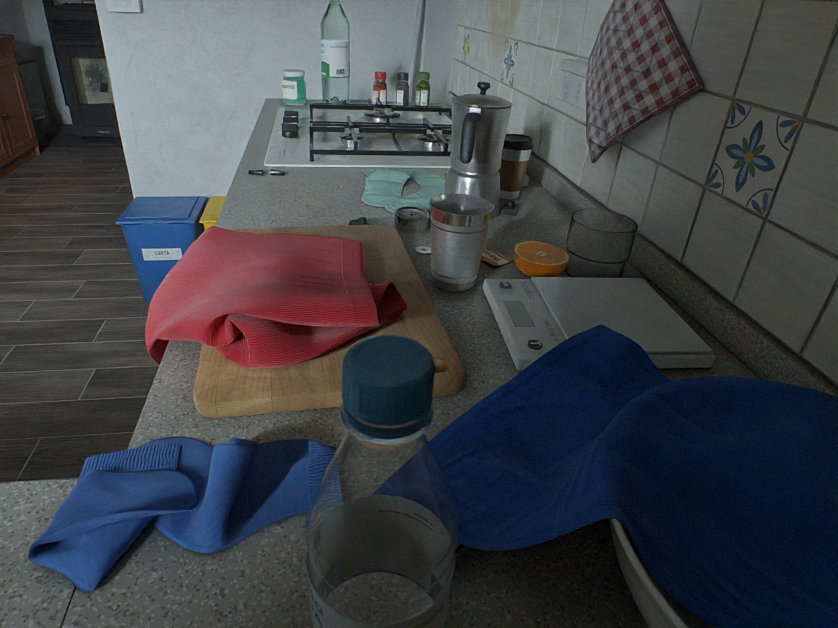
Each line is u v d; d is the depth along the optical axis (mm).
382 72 1642
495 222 890
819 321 493
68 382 1845
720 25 595
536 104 1111
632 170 780
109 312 2244
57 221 3027
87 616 305
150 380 1884
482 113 808
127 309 2273
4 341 2022
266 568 340
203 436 436
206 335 484
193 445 424
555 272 696
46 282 2427
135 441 426
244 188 962
